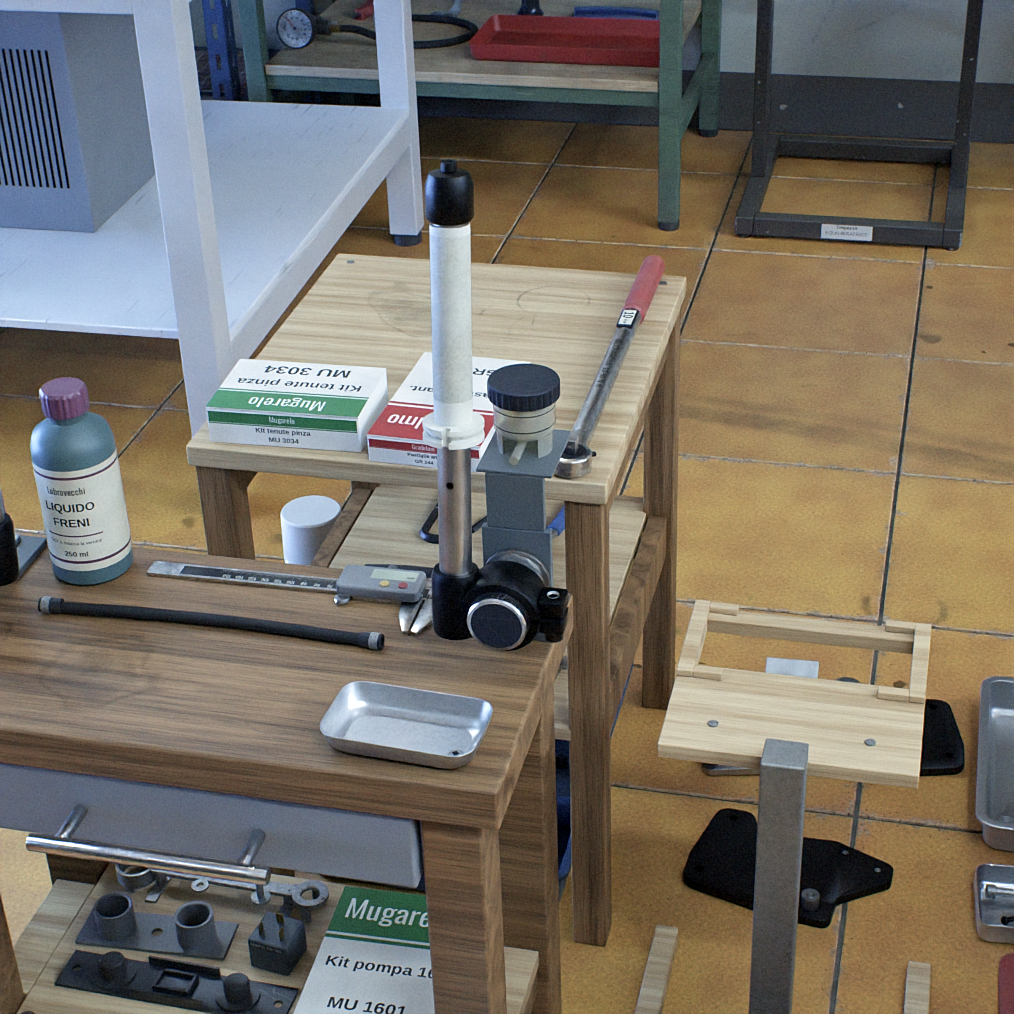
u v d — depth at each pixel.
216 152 2.749
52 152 2.445
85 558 1.350
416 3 3.339
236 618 1.308
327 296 1.700
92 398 2.592
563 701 1.557
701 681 1.354
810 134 3.405
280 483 2.369
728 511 2.272
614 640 1.634
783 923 1.311
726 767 1.834
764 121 3.073
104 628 1.319
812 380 2.563
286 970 1.442
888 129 3.370
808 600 2.099
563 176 3.265
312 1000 1.370
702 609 1.423
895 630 1.397
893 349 2.636
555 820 1.433
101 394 2.601
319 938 1.481
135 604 1.344
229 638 1.303
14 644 1.305
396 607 1.329
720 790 1.820
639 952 1.635
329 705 1.232
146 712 1.232
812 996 1.583
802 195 3.150
